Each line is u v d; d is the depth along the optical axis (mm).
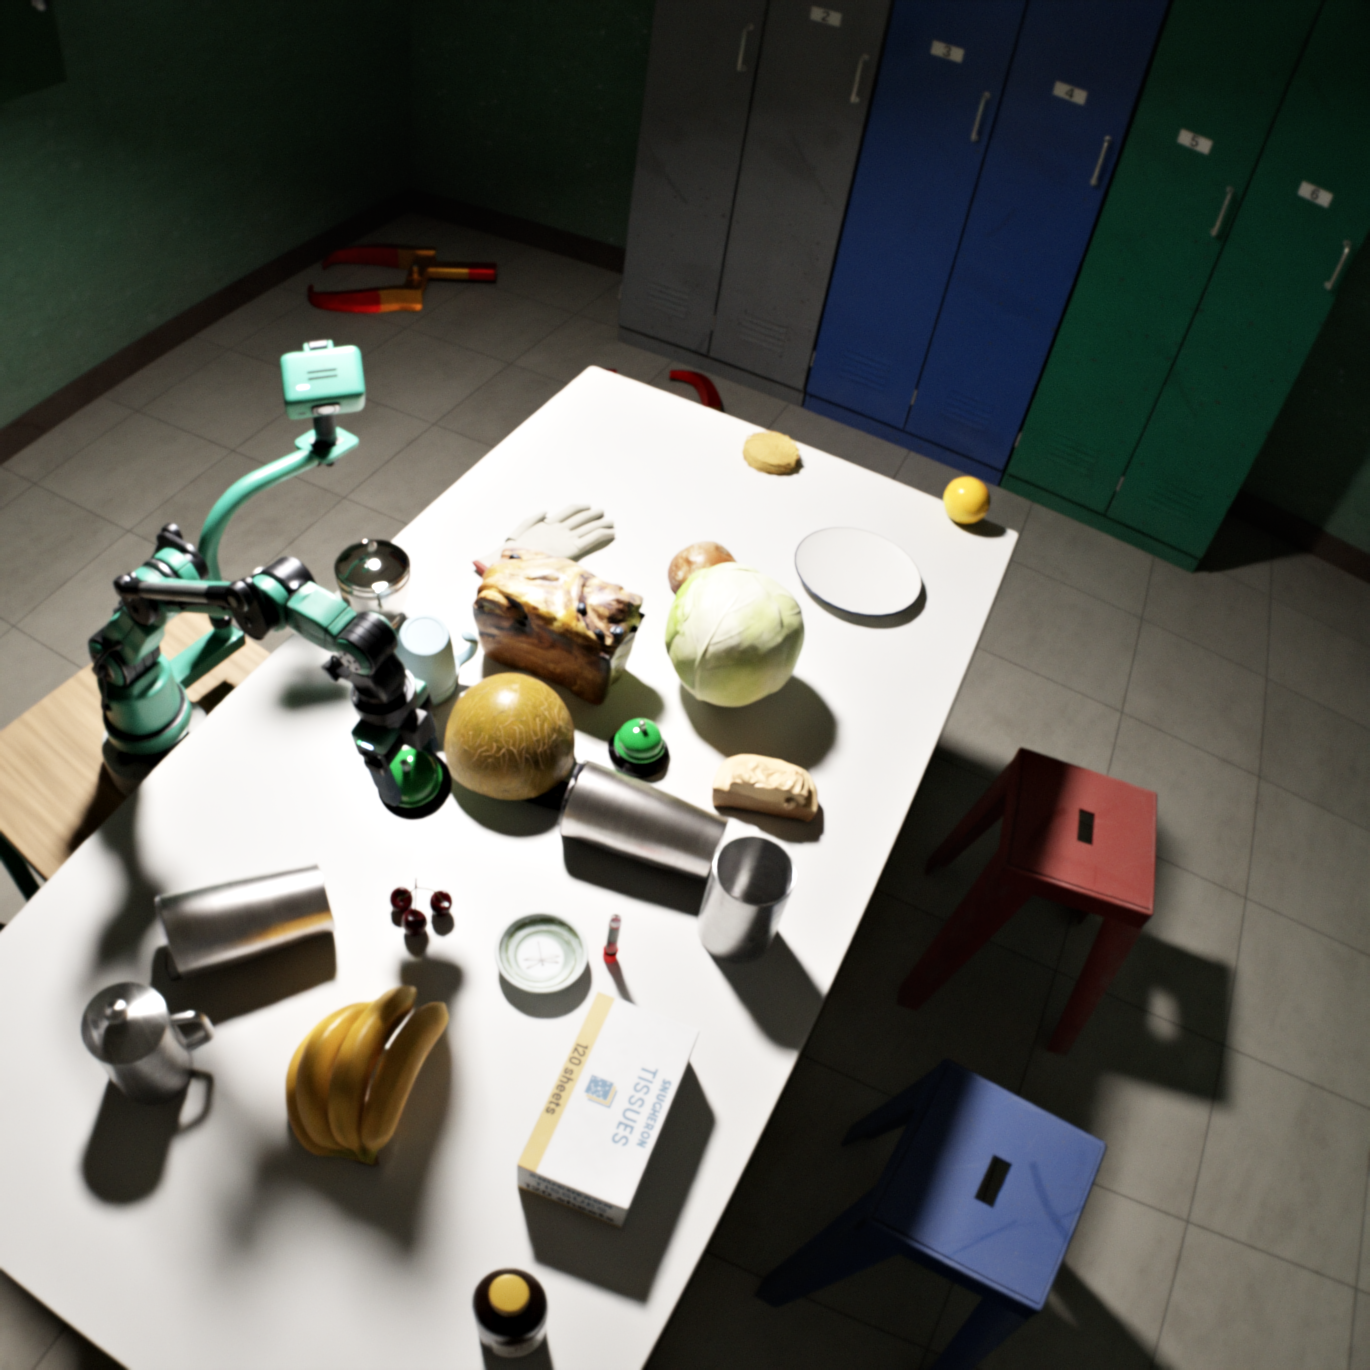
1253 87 2035
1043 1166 1324
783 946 1157
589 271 3687
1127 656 2694
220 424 2851
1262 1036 1981
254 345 3140
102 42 2284
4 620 2274
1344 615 2991
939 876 2160
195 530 2551
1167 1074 1907
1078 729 2491
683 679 1309
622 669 1373
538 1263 900
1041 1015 1970
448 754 1213
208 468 2717
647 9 2986
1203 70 2065
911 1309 1573
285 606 876
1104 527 3033
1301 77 1967
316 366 1140
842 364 3059
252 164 3020
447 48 3348
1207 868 2259
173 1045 912
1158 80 2131
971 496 1648
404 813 1026
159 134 2618
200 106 2700
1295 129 2049
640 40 3070
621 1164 907
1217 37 2000
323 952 1077
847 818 1283
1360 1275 1642
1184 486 2802
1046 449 2938
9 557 2410
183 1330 803
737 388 3271
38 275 2477
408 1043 939
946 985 1993
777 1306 1551
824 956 1155
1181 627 2810
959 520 1680
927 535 1672
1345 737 2618
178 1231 861
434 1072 1010
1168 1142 1810
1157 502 2875
